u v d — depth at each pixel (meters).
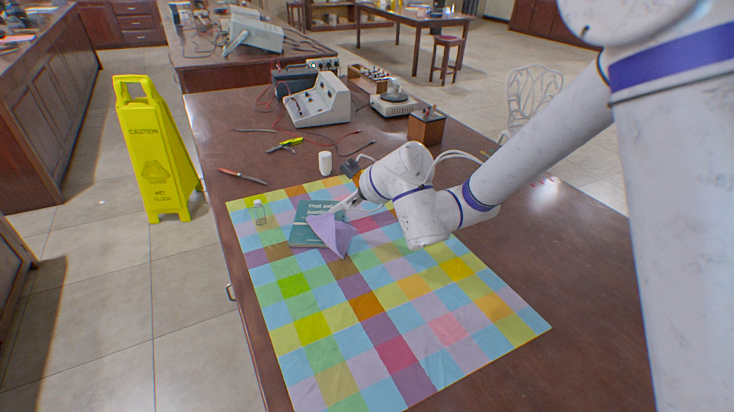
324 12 8.287
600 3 0.278
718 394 0.285
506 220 1.151
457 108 4.417
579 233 1.108
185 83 2.538
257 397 1.532
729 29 0.238
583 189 2.970
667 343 0.312
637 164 0.300
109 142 3.415
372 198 0.844
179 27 3.585
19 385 1.545
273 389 0.693
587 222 1.155
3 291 1.708
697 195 0.266
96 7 5.848
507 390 0.704
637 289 0.928
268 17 4.183
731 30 0.238
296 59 2.799
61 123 3.066
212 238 2.348
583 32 0.299
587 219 1.168
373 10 6.011
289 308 0.847
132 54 6.063
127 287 1.997
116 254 2.204
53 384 1.553
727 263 0.264
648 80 0.274
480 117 4.198
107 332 1.765
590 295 0.907
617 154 3.513
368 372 0.725
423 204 0.747
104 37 6.104
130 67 5.442
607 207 1.227
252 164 1.398
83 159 3.139
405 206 0.757
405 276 0.941
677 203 0.277
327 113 1.688
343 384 0.704
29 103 2.559
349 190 1.266
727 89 0.244
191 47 2.920
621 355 0.773
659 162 0.281
